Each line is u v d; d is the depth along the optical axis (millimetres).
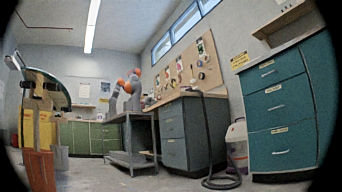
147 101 2180
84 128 3191
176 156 1576
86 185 1131
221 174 1397
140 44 4641
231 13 1879
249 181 974
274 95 837
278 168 712
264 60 912
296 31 1062
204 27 2401
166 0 3029
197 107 1633
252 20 1577
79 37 3796
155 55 4402
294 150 641
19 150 2054
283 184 661
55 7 2482
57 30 3246
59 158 1523
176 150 1587
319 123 514
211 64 2204
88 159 2874
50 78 944
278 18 1086
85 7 2809
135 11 3267
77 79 3952
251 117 989
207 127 1519
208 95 1731
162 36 3764
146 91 4429
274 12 1277
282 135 745
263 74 923
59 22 2992
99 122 3412
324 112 491
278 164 721
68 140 2909
